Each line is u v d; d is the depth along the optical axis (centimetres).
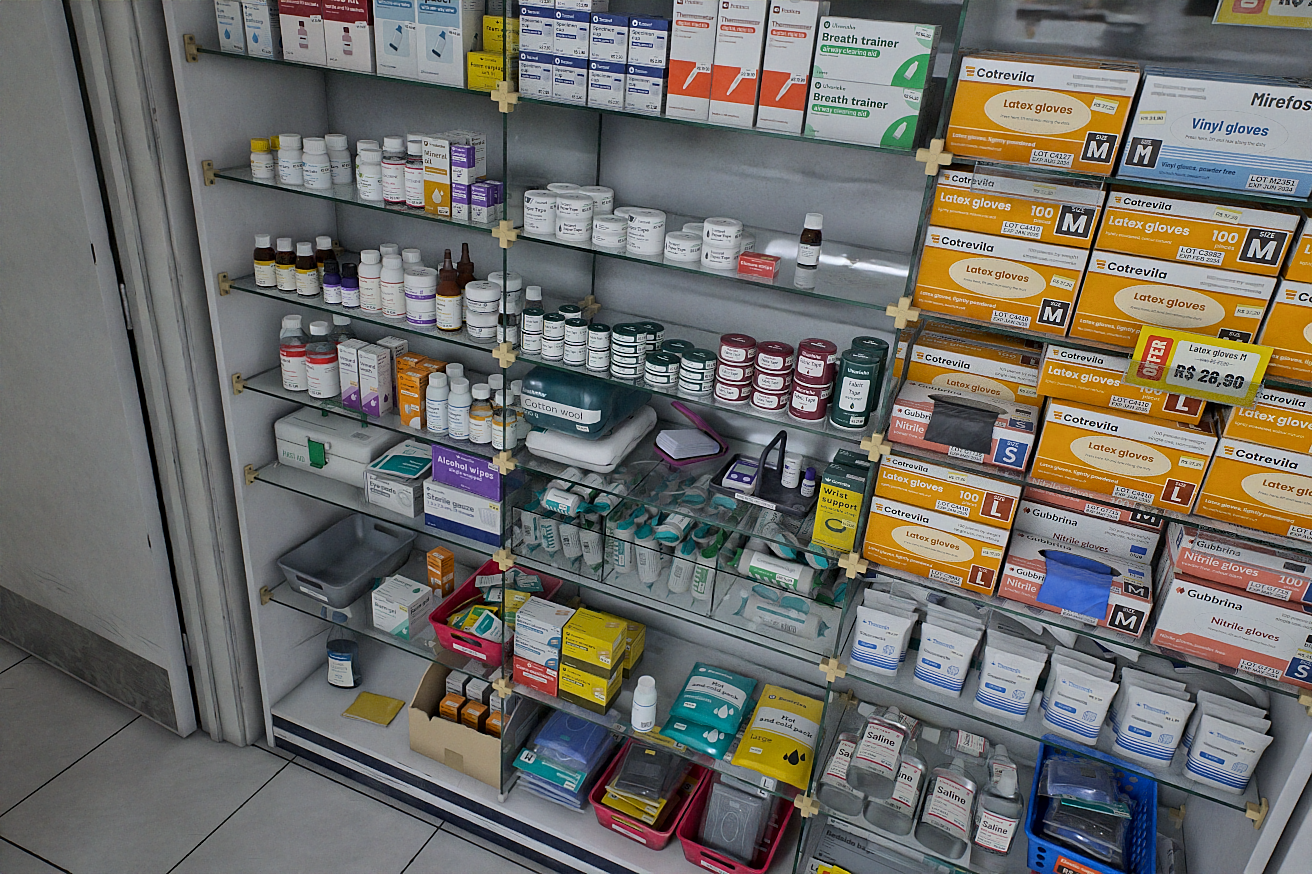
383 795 212.2
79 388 190.2
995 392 137.8
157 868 192.8
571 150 170.4
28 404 201.3
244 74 169.1
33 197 174.4
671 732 176.2
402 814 208.0
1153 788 163.3
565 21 131.5
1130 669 140.3
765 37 123.0
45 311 185.9
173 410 186.3
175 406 185.6
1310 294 108.0
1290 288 108.5
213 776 214.0
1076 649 147.5
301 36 150.3
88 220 169.9
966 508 134.1
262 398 191.4
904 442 134.0
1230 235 109.6
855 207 153.6
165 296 175.0
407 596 194.3
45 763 214.6
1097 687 137.7
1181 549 125.2
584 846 190.4
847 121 121.0
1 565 233.9
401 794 209.5
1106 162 110.8
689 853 185.5
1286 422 114.1
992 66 111.9
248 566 200.7
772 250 162.0
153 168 164.4
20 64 162.5
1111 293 116.3
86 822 201.4
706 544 165.1
